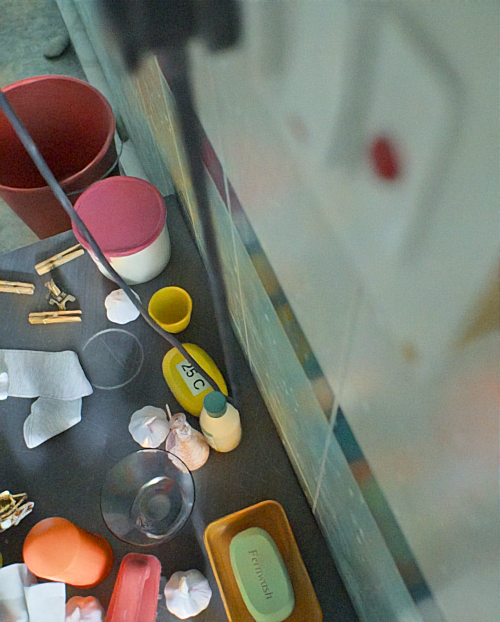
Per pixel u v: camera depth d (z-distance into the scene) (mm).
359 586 645
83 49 1782
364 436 381
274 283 476
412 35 102
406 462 316
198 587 735
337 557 731
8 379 889
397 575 441
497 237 103
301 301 410
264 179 382
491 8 84
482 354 193
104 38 158
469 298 121
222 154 484
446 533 296
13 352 910
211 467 830
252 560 747
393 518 388
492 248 106
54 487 827
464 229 112
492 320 153
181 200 943
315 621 739
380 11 111
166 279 953
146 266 915
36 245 989
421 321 146
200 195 249
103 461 839
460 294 122
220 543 786
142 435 816
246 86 342
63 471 836
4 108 476
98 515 810
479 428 216
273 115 199
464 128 100
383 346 282
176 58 186
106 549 765
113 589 772
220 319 372
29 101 1459
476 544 262
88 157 1609
